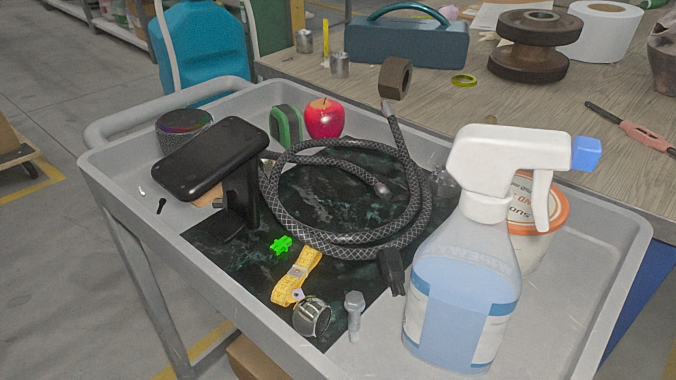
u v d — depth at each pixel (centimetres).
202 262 47.1
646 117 81.7
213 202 62.7
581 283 51.8
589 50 101.5
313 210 62.3
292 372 42.2
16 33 364.9
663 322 138.8
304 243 51.9
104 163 66.8
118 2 341.4
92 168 61.6
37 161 212.5
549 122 80.5
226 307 46.9
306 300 44.0
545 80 91.7
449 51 98.3
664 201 61.8
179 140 59.5
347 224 59.9
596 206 55.3
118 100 266.9
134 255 74.1
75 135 232.6
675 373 125.4
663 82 87.9
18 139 202.9
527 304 49.3
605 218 55.3
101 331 135.9
